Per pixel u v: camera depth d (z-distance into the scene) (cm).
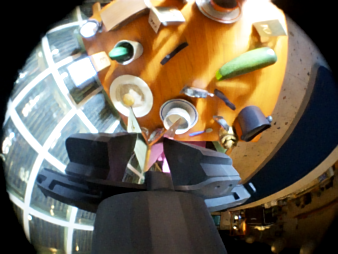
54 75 11.1
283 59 11.4
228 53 18.2
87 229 24.1
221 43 16.3
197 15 10.3
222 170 6.0
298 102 61.1
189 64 23.6
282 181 107.0
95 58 16.9
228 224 735.5
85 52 18.5
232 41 14.7
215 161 6.3
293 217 140.7
